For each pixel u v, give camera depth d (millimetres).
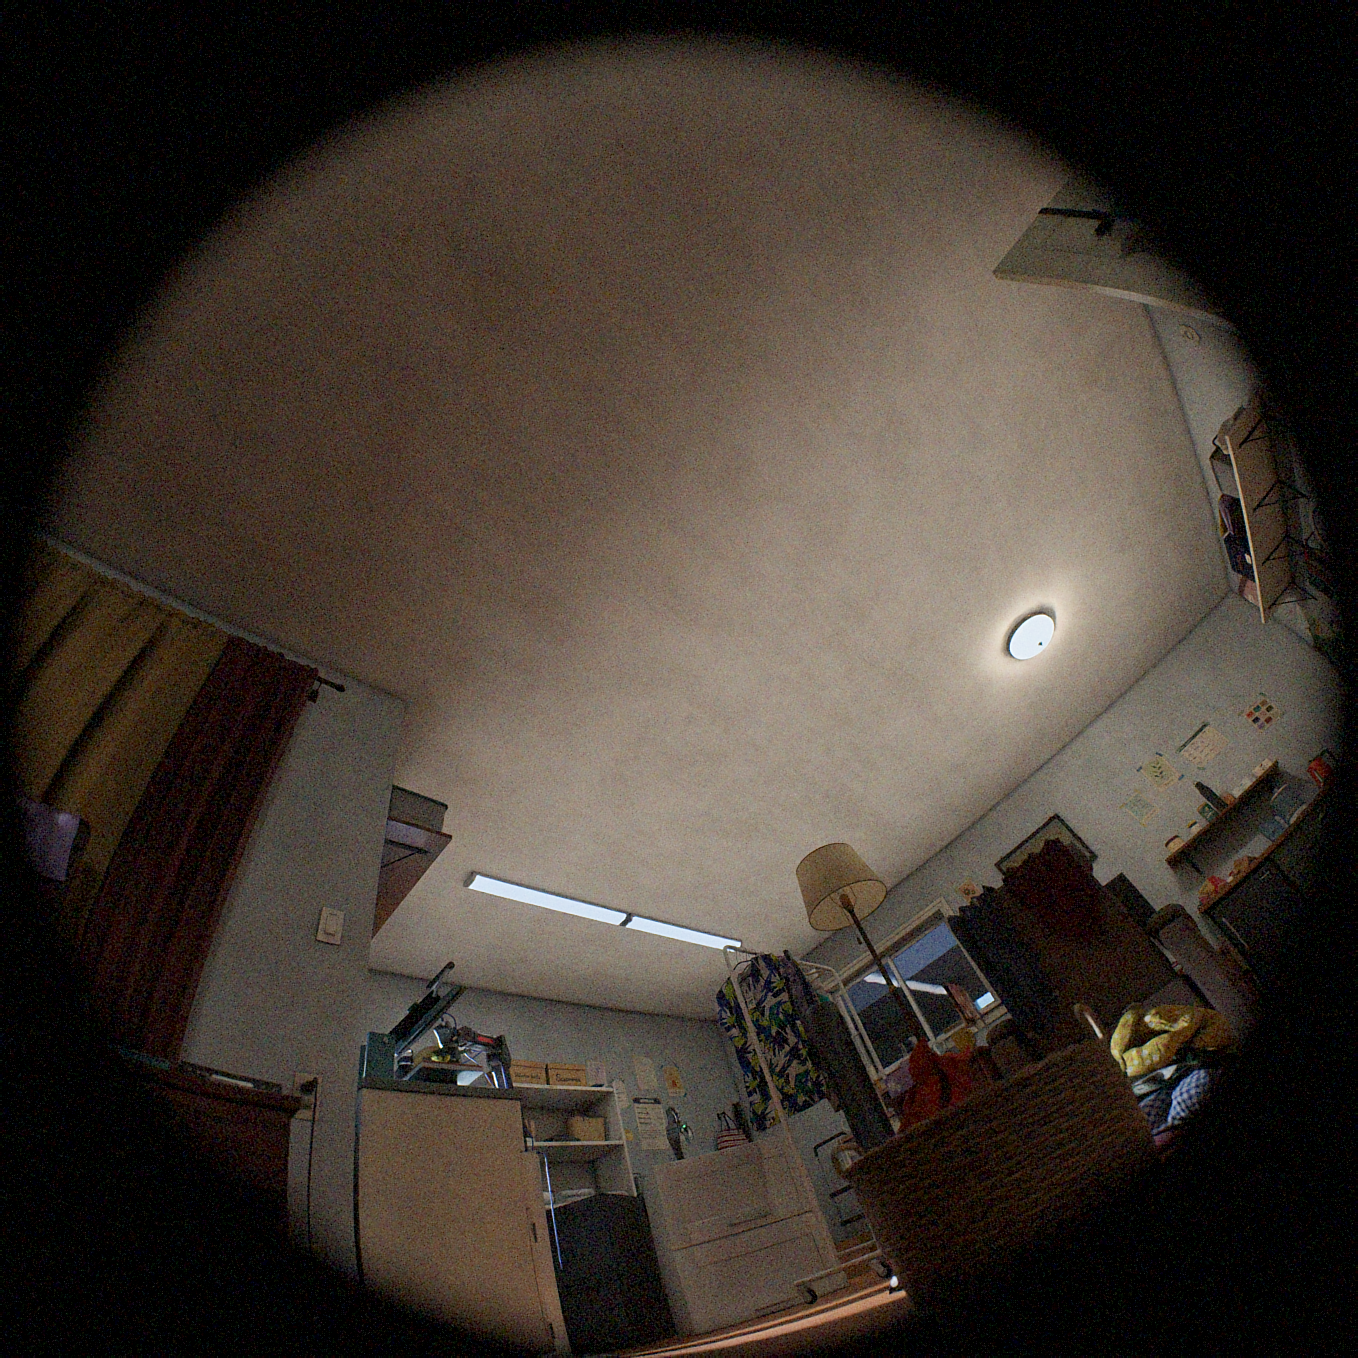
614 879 3878
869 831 4335
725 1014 2842
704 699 3123
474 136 1516
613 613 2664
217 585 2115
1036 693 3870
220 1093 842
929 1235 615
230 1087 862
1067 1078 637
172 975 1196
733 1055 5425
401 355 1848
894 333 2212
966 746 4012
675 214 1796
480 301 1815
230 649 2003
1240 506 2577
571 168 1643
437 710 2733
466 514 2232
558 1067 3850
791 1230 2437
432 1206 1291
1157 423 2775
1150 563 3406
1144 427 2772
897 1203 665
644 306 1953
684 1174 2572
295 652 2372
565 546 2416
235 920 1465
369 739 2326
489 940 3945
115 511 1836
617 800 3423
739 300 2013
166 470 1823
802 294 2048
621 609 2662
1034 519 2960
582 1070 3953
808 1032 2551
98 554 1896
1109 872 3793
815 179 1814
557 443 2163
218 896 1389
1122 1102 614
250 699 1908
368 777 2181
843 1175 784
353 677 2515
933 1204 626
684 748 3307
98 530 1849
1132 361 2519
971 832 4677
